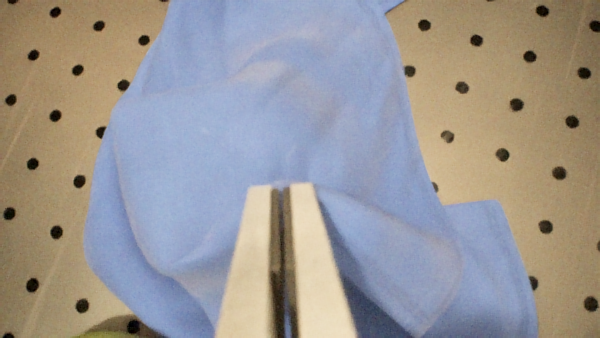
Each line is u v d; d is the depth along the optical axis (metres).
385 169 0.178
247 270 0.078
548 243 0.192
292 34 0.191
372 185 0.168
